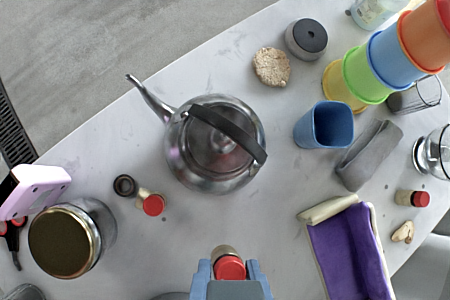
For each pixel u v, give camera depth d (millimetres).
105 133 446
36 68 1133
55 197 401
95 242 302
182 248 445
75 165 433
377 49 356
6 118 1089
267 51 492
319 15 527
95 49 1183
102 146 443
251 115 383
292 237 472
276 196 476
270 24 508
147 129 457
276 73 487
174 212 449
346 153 481
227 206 462
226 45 491
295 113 496
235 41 494
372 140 475
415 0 1500
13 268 394
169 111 399
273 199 474
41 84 1130
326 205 458
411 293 657
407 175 520
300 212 479
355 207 411
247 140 276
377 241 396
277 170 481
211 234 454
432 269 627
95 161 439
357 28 538
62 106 1136
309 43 483
